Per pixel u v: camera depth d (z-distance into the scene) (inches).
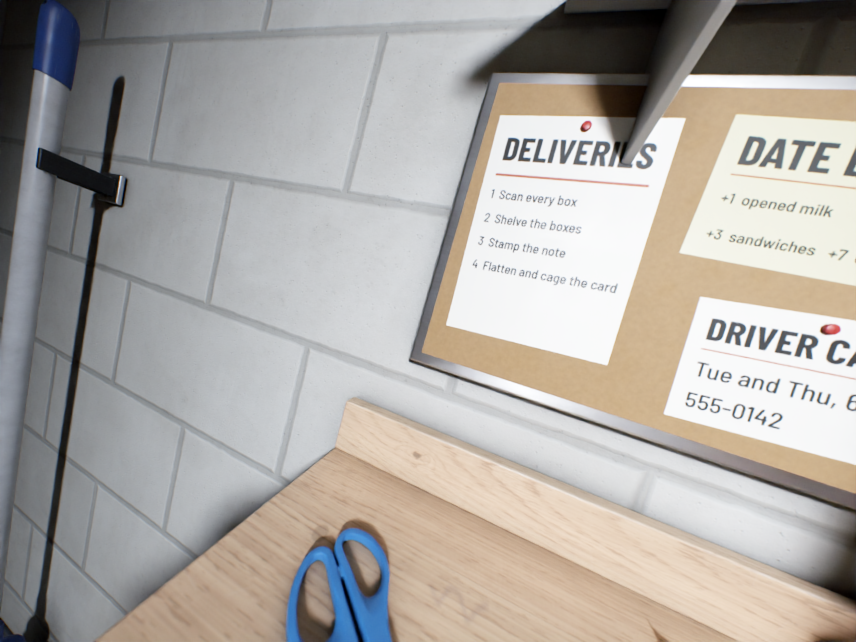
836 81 5.39
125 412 13.16
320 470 7.45
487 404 8.08
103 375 13.66
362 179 9.20
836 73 5.89
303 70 9.85
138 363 12.82
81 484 14.38
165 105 12.05
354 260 9.32
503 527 7.24
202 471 11.64
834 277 5.40
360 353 9.30
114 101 13.13
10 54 16.08
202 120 11.38
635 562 6.39
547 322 6.89
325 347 9.71
